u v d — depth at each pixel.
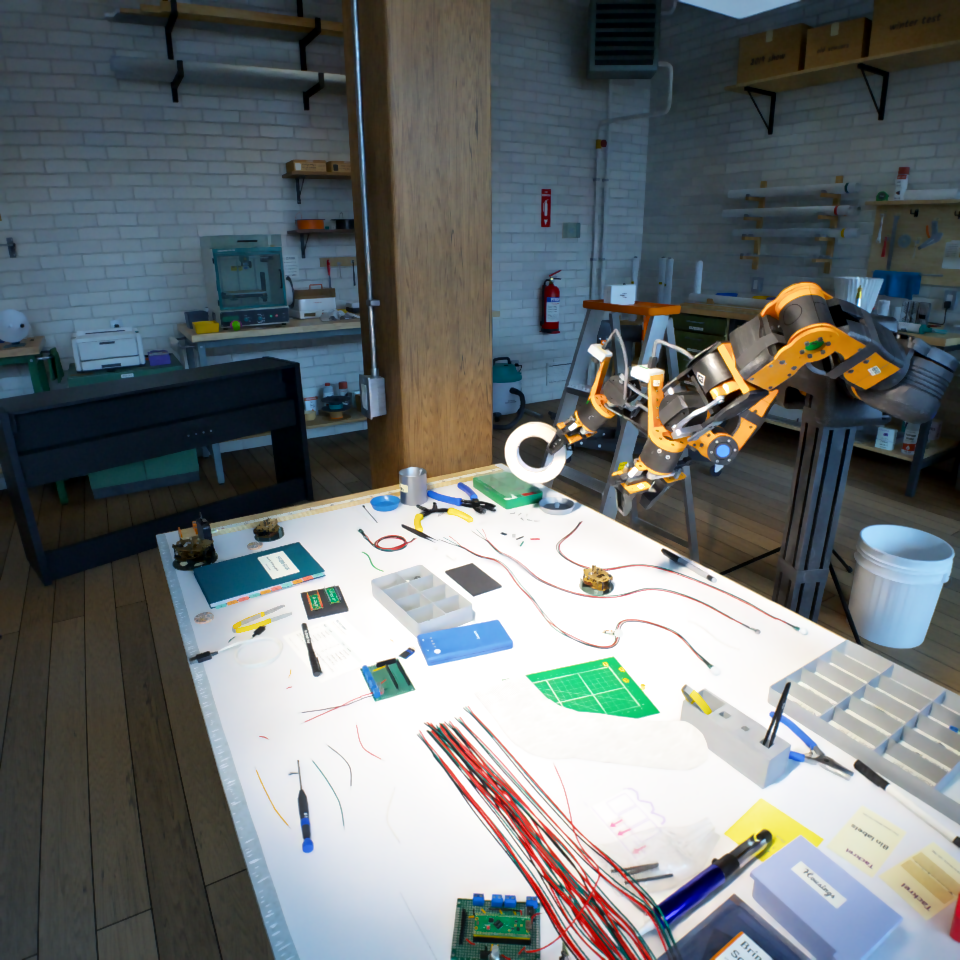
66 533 3.155
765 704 0.854
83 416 2.703
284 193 4.103
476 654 0.966
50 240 3.519
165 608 2.491
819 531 1.065
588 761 0.766
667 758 0.764
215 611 1.092
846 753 0.764
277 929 0.568
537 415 5.149
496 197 4.889
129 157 3.599
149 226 3.762
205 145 3.785
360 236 1.692
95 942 1.243
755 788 0.719
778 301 0.773
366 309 1.748
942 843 0.635
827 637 0.997
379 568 1.237
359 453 4.338
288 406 3.349
